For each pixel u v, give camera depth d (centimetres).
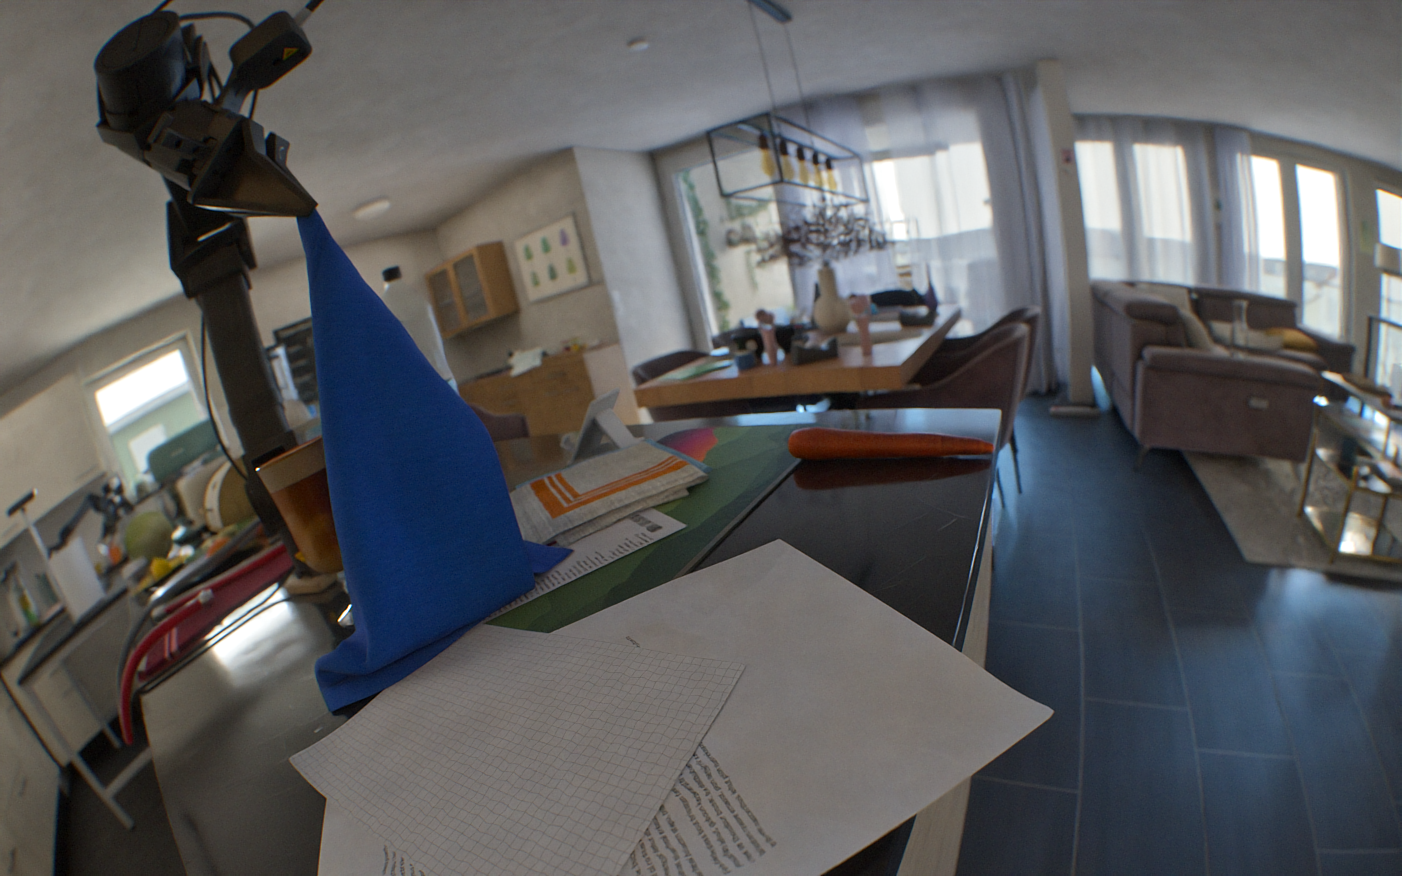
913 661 23.4
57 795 133.8
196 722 30.5
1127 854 88.5
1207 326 310.0
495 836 19.1
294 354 328.9
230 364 37.0
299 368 335.4
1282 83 127.7
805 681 23.8
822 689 23.1
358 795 21.9
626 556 37.7
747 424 62.1
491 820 19.9
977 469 39.7
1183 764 100.5
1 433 118.0
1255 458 215.6
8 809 78.9
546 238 374.0
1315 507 165.6
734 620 28.9
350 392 26.7
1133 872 84.7
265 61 15.7
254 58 14.7
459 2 105.0
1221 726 104.5
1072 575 172.2
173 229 29.6
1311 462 149.2
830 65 241.6
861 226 198.7
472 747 23.8
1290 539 154.3
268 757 25.5
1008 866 95.7
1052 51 194.9
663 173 401.5
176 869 118.3
